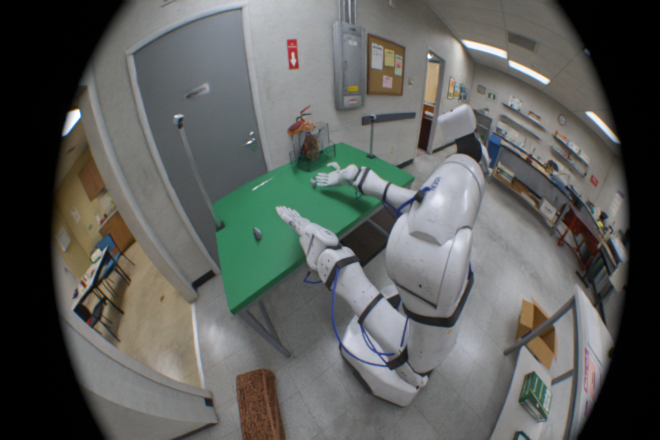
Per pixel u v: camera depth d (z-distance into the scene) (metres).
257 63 0.933
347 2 0.960
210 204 0.736
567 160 1.572
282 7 0.747
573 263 1.144
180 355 0.941
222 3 0.468
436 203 0.170
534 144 2.541
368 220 1.747
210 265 1.484
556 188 1.374
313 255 0.475
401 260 0.194
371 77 1.635
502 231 1.872
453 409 0.742
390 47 1.516
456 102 3.407
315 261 0.475
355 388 0.961
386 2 1.106
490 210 2.214
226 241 0.763
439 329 0.180
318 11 0.913
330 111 1.603
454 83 2.889
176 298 1.325
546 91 1.384
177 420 0.375
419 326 0.204
